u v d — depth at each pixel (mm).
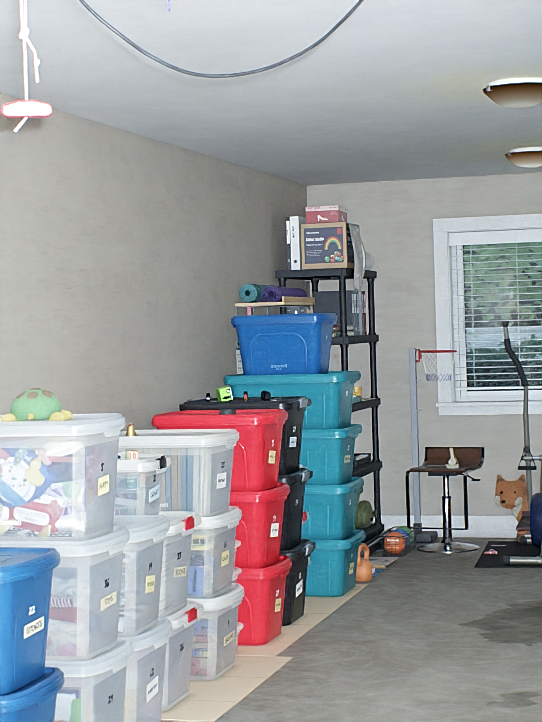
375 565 9382
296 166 9518
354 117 7334
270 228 9957
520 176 10462
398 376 10726
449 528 9906
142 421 7676
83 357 6985
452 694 6190
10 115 2346
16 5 4592
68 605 5194
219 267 8920
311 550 7830
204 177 8699
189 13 4789
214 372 8785
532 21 5094
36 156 6555
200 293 8582
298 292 9550
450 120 7556
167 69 5809
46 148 6655
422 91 6571
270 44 5360
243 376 8523
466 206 10566
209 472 6551
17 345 6333
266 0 4633
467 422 10606
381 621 7746
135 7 4674
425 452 10382
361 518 10527
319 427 8452
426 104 6970
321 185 10835
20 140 6408
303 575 7884
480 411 10562
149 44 5288
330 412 8427
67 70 5761
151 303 7838
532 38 5404
